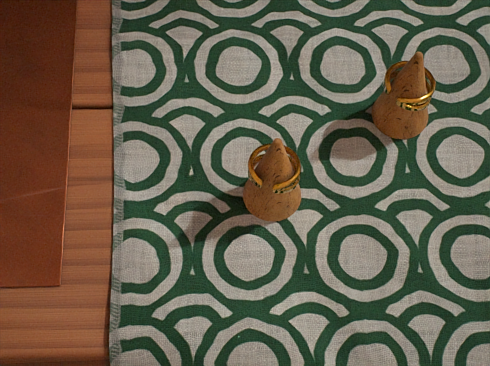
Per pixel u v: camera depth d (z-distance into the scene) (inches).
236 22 19.16
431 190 17.67
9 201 17.40
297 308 16.57
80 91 18.48
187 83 18.57
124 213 17.34
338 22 19.21
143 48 18.83
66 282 16.78
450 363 16.25
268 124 18.21
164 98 18.41
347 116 18.31
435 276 16.93
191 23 19.12
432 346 16.33
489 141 18.14
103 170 17.75
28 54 18.77
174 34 18.97
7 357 16.24
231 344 16.27
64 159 17.79
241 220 17.31
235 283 16.77
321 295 16.70
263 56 18.83
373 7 19.43
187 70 18.69
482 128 18.26
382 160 17.91
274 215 17.14
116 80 18.56
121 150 17.90
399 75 17.16
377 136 18.12
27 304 16.60
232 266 16.92
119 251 17.01
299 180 16.73
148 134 18.06
